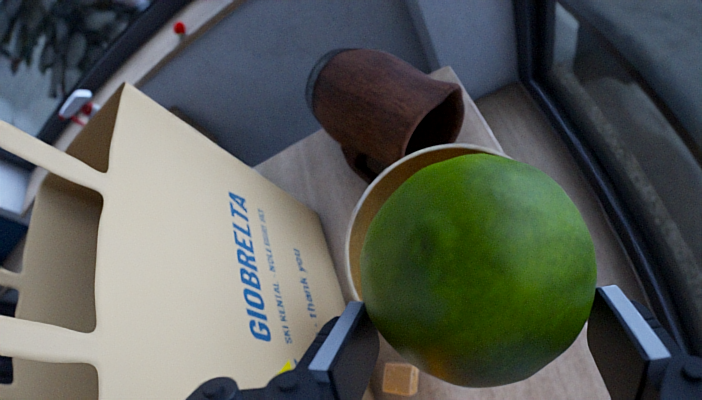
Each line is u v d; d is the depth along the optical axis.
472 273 0.068
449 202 0.076
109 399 0.115
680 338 0.439
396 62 0.352
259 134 1.038
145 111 0.225
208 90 0.838
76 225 0.285
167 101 0.825
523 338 0.066
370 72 0.344
